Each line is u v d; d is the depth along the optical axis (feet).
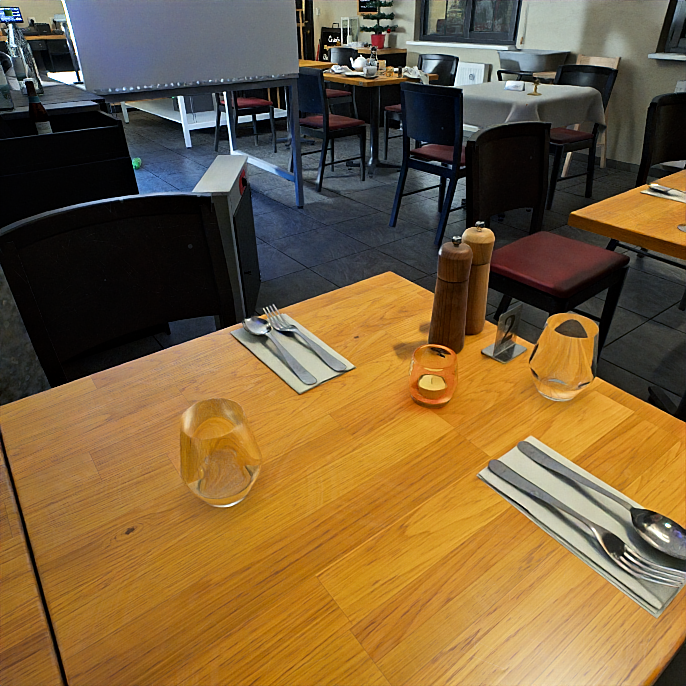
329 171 14.820
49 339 3.572
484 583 1.562
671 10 12.619
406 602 1.515
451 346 2.548
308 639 1.429
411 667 1.365
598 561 1.607
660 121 7.838
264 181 14.033
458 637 1.429
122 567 1.620
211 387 2.387
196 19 9.064
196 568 1.614
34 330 3.506
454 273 2.351
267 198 12.770
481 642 1.417
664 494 1.838
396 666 1.368
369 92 19.878
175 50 9.082
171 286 4.092
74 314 3.737
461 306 2.451
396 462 1.981
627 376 6.502
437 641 1.420
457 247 2.348
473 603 1.510
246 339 2.704
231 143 13.888
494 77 16.832
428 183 13.705
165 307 4.134
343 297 3.115
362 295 3.134
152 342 7.288
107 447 2.066
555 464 1.919
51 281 3.573
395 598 1.525
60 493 1.871
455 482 1.894
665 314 7.789
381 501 1.825
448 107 8.985
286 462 1.987
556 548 1.660
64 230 3.557
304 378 2.399
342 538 1.700
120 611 1.501
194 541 1.696
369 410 2.238
